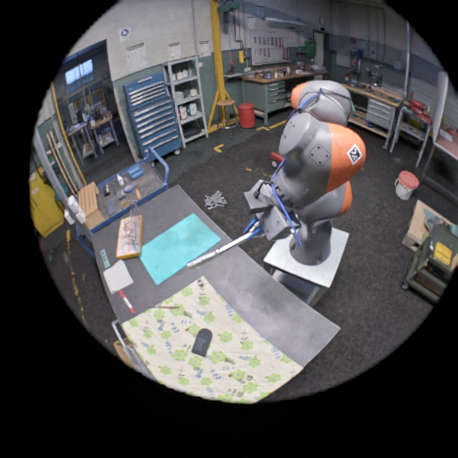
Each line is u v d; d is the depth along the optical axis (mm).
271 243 1874
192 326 596
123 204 1179
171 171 2851
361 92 2977
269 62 3939
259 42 3568
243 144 3325
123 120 2623
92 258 1639
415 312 1005
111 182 1395
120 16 1614
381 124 3005
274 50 3931
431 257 931
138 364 429
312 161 353
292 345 529
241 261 840
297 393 716
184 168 2889
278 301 685
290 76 3626
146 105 2467
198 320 619
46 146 1695
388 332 966
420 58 3097
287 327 592
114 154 3459
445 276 892
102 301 1260
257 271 799
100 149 3483
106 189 1286
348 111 640
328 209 752
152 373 385
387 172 2604
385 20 3239
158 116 2598
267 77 3327
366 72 4887
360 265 1572
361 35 4222
